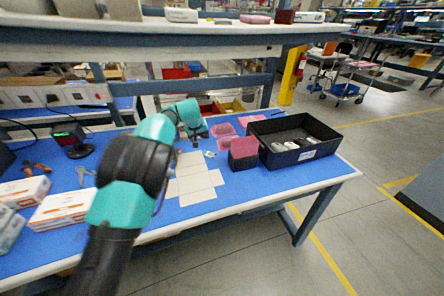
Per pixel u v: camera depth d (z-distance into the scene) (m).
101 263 0.264
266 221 1.598
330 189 0.962
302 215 1.661
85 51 0.603
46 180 0.735
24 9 0.538
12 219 0.591
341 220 1.644
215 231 1.510
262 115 1.267
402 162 2.311
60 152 0.915
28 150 0.920
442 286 1.321
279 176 0.837
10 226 0.582
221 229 1.525
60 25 0.530
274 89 4.211
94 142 0.986
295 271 1.316
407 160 2.345
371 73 5.244
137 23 0.588
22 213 0.663
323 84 4.580
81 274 0.258
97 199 0.281
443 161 1.514
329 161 0.935
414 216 1.721
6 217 0.577
